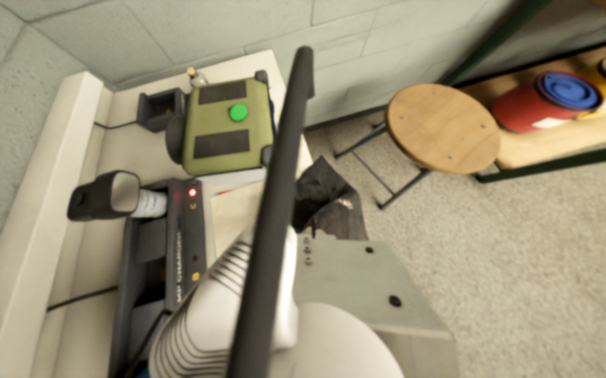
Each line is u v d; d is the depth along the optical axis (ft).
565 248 2.992
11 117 1.150
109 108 1.782
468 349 2.649
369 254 0.523
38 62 1.375
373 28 2.228
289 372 0.232
